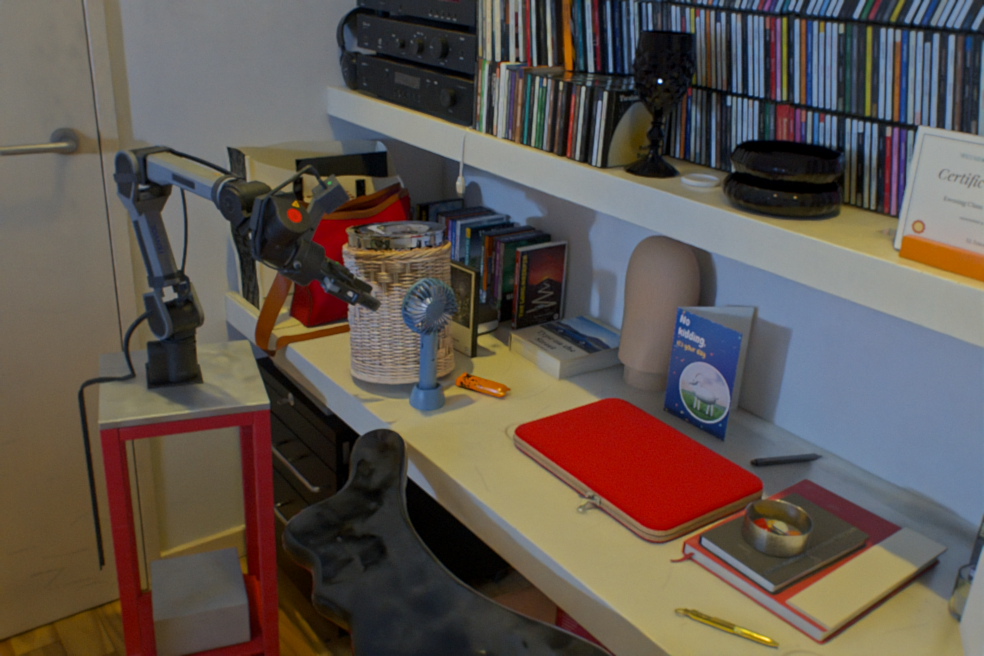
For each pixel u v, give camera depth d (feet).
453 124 5.829
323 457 6.444
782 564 4.051
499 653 3.526
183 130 6.502
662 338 5.702
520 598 5.194
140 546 7.369
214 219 6.858
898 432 4.919
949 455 4.715
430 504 6.963
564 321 6.554
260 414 5.584
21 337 6.281
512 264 6.708
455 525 7.207
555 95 5.033
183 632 6.154
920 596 4.118
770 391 5.548
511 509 4.573
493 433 5.275
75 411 6.678
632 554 4.284
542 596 5.215
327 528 4.258
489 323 6.624
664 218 4.489
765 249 4.044
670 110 4.671
